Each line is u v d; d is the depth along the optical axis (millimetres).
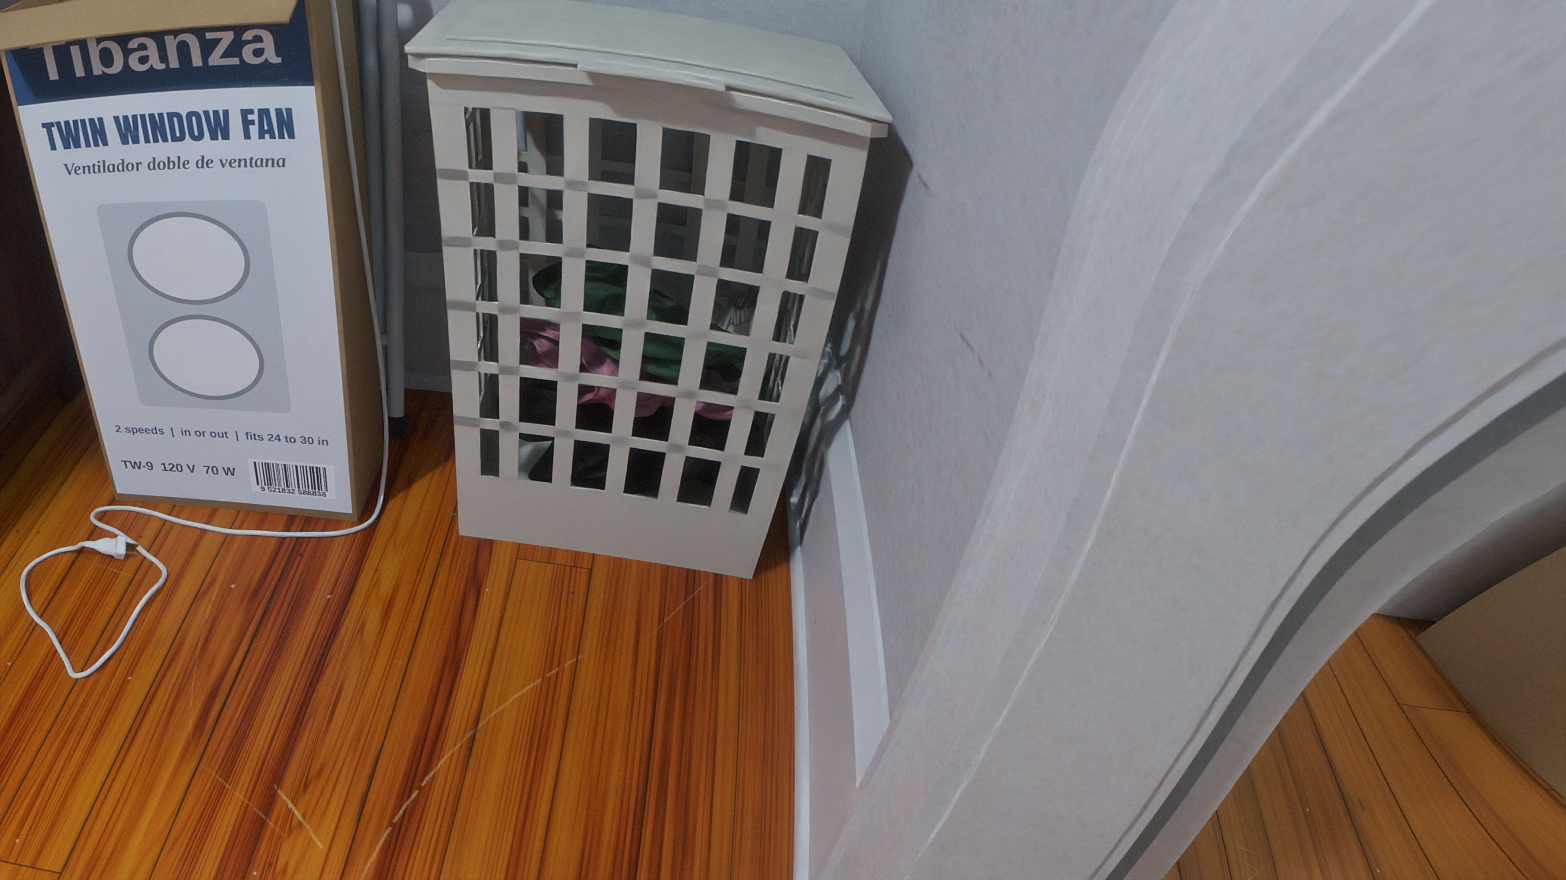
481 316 1123
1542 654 863
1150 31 319
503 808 973
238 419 1144
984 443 555
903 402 750
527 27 730
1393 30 227
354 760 1022
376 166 1072
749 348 876
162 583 1187
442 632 1107
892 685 739
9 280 1247
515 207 831
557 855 939
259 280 986
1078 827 547
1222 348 290
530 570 1149
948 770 559
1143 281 294
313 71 780
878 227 810
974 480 576
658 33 726
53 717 1097
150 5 730
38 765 1062
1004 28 447
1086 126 358
